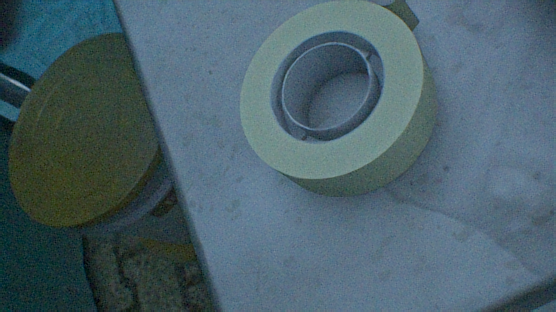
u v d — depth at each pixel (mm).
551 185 144
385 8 160
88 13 1185
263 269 172
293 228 172
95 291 1226
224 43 209
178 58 217
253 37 204
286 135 161
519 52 159
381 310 153
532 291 141
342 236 165
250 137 167
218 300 176
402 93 150
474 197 152
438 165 159
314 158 155
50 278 1096
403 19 168
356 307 156
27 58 1215
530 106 153
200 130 201
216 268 180
